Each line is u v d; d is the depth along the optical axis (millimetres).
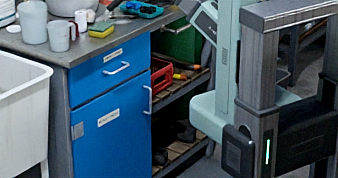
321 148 2413
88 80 2746
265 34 2084
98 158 2926
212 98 2505
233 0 2151
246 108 2215
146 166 3233
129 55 2916
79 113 2753
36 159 2661
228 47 2226
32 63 2644
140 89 3040
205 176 3573
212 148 3736
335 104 2404
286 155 2326
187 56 3945
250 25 2107
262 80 2146
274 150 2269
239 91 2244
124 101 2969
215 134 2389
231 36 2202
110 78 2853
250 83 2188
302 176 3581
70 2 2935
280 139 2281
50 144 2838
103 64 2794
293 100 2493
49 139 2831
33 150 2630
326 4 2176
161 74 3228
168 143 3581
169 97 3284
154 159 3380
